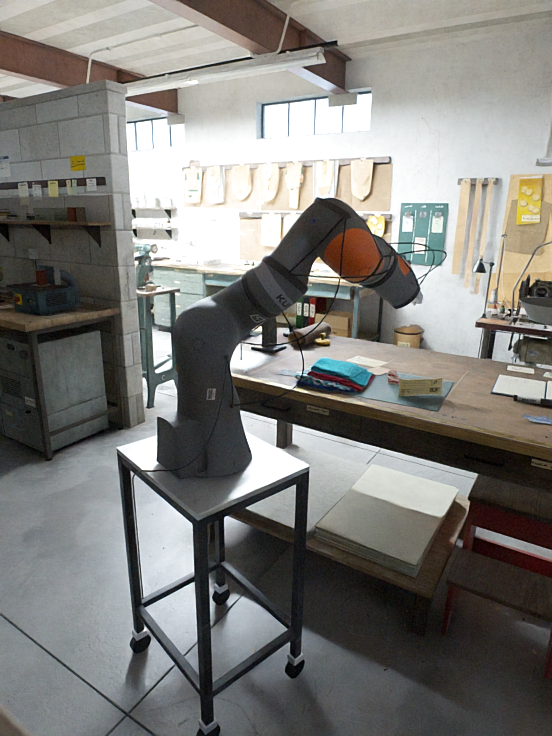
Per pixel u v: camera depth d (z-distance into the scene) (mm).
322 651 1657
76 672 1555
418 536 1859
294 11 3667
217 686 1305
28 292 2837
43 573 1992
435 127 4506
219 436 1266
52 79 4602
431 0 3412
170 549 2162
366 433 1641
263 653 1411
